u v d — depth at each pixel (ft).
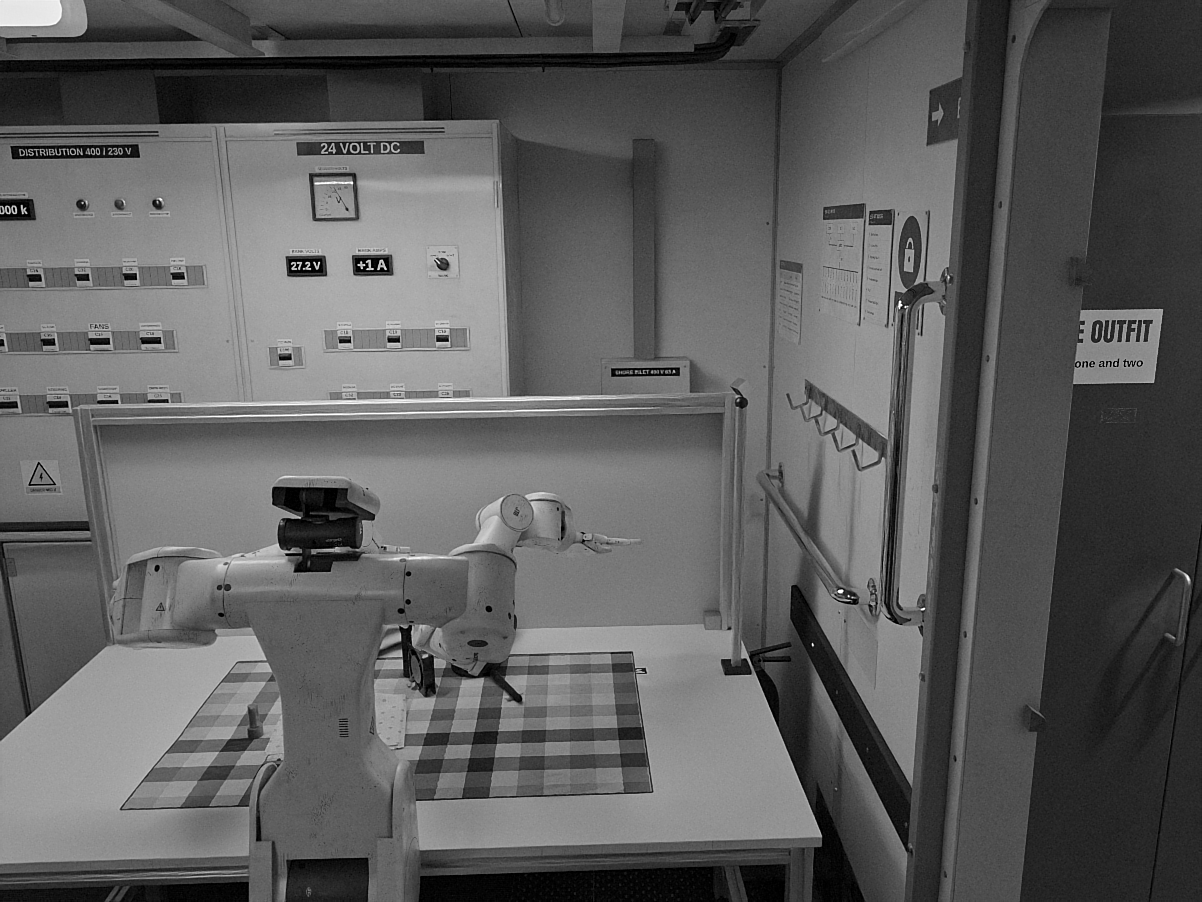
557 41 7.152
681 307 9.451
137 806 5.357
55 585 8.301
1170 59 6.260
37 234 7.608
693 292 9.417
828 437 7.313
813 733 7.992
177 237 7.624
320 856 4.426
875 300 5.976
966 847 4.745
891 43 5.626
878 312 5.916
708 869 8.619
